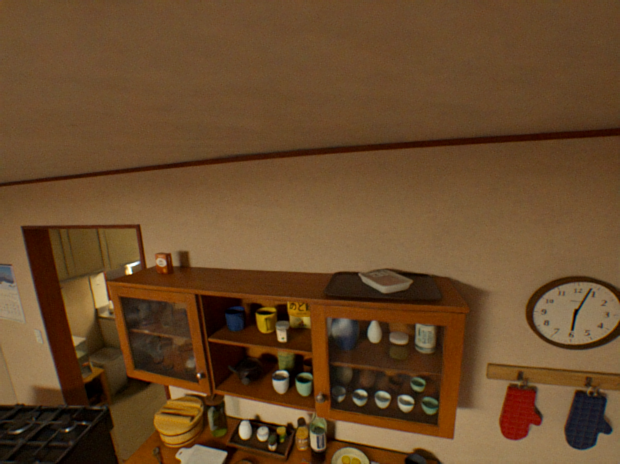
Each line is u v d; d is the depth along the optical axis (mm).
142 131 648
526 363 968
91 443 1293
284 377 1077
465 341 1019
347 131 768
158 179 1298
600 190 823
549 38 293
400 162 985
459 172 935
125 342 1145
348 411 895
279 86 423
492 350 995
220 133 722
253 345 978
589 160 819
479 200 931
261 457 1162
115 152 893
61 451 1173
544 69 375
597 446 938
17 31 241
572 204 852
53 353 1799
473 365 1024
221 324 1128
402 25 269
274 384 1024
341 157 1041
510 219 912
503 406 969
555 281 874
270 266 1201
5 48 266
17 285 1803
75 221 1517
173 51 301
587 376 897
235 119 597
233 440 1247
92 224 1479
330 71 376
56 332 1825
